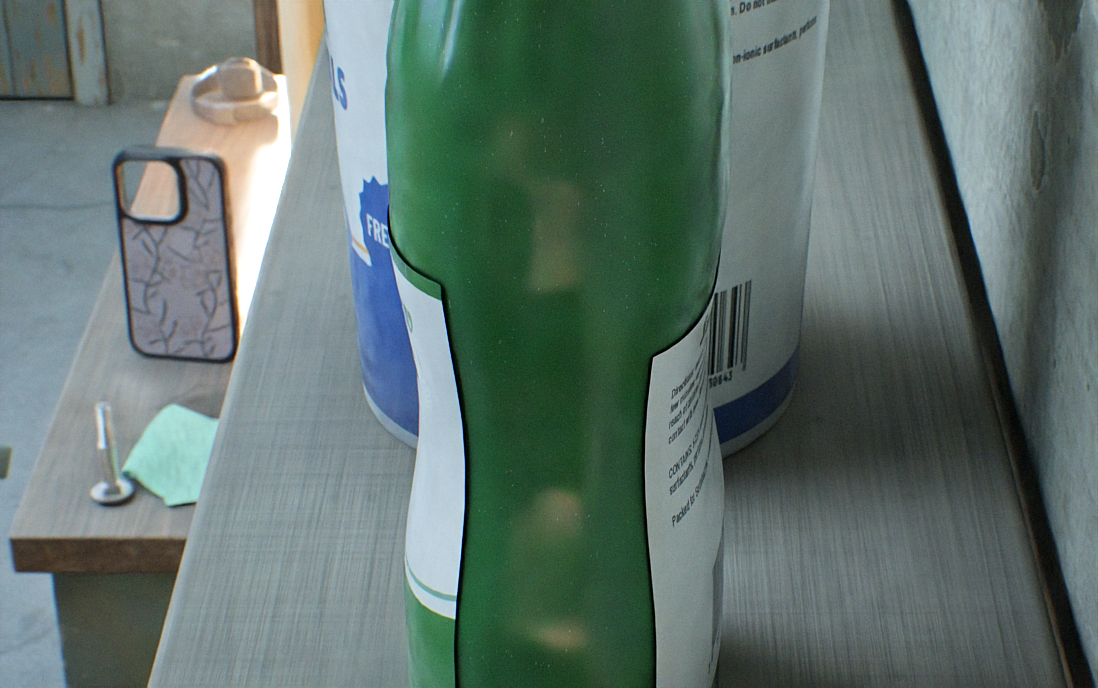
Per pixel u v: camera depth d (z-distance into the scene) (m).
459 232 0.359
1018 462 0.555
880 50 0.717
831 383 0.553
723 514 0.424
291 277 0.595
